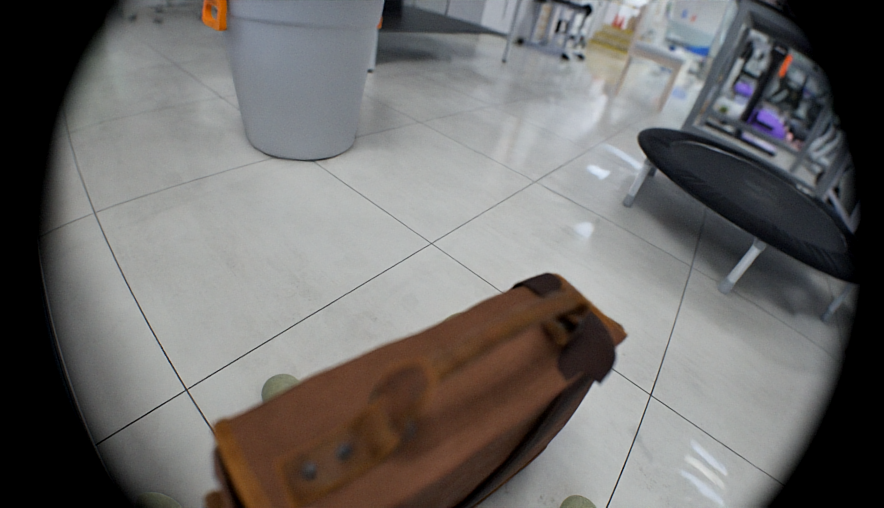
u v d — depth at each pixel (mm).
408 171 1212
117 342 546
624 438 607
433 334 321
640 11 2782
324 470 216
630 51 2883
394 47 2761
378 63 2269
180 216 821
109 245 701
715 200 967
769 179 1372
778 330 934
